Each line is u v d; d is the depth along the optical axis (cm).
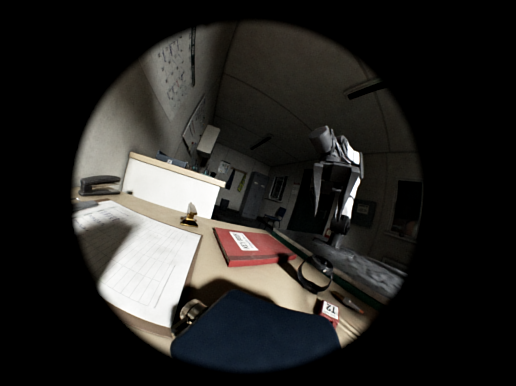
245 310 7.2
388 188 98.9
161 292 7.5
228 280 14.3
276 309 7.6
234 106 170.8
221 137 329.2
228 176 416.9
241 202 451.1
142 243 12.7
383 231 94.6
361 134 111.6
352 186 18.0
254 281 15.7
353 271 18.6
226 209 404.5
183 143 109.5
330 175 21.7
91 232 6.7
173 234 20.0
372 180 127.2
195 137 142.4
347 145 25.4
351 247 135.6
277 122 184.6
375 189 120.4
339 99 83.5
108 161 22.0
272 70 83.2
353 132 118.8
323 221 209.0
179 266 12.7
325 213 209.9
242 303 8.1
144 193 39.7
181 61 29.4
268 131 225.8
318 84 79.3
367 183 135.6
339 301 11.6
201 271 14.2
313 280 18.4
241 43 54.1
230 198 431.5
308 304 11.6
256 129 232.7
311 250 30.4
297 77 82.1
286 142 245.2
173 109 54.6
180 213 34.2
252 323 5.8
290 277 18.7
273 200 396.4
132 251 10.1
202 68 52.9
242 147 367.7
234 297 8.9
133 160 35.2
